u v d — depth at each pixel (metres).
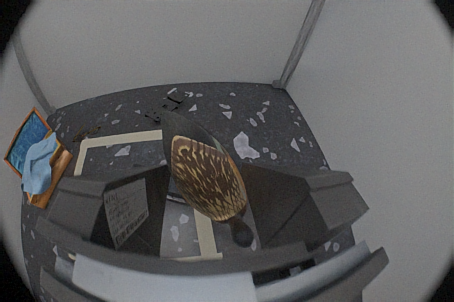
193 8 0.283
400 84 0.155
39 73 0.168
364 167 0.282
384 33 0.142
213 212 0.125
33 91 0.178
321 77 0.389
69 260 0.131
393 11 0.083
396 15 0.083
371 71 0.220
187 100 0.455
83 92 0.365
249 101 0.500
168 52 0.385
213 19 0.327
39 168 0.162
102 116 0.368
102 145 0.318
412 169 0.149
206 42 0.389
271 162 0.382
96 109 0.378
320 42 0.348
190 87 0.494
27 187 0.116
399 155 0.184
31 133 0.153
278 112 0.496
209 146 0.104
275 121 0.468
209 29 0.353
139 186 0.059
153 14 0.263
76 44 0.211
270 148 0.406
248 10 0.315
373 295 0.136
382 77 0.196
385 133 0.218
